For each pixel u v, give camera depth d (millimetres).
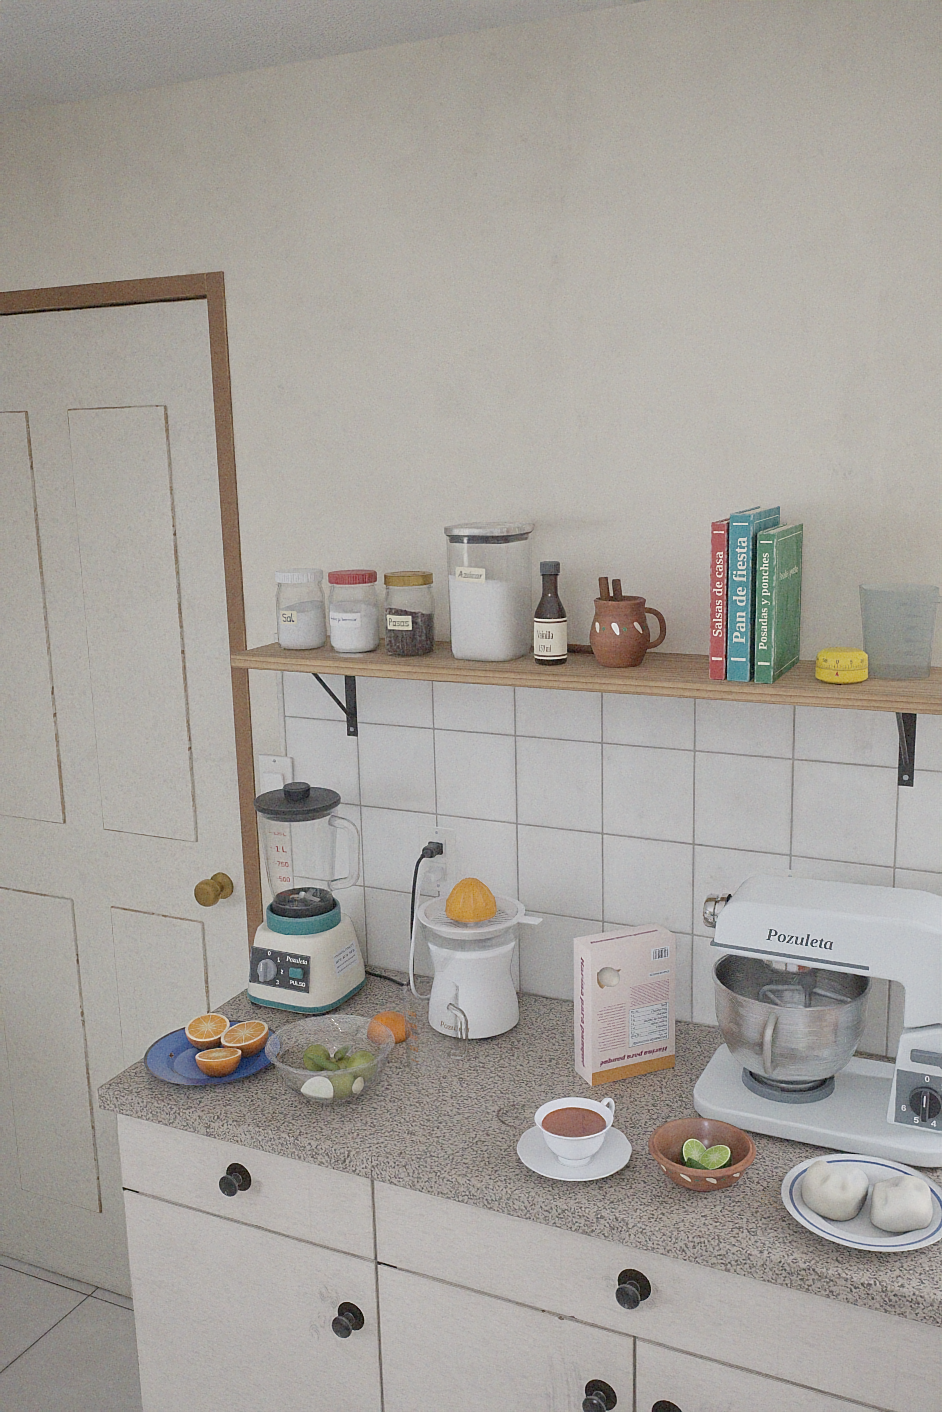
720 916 1738
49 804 2617
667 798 2010
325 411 2146
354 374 2109
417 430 2079
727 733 1947
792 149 1752
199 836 2470
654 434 1911
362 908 2306
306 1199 1818
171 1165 1921
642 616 1842
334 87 2026
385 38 1935
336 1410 1872
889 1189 1529
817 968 1734
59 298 2333
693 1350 1589
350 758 2254
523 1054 1977
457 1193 1656
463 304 2003
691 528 1914
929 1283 1428
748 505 1871
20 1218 2918
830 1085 1769
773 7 1727
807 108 1733
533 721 2085
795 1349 1527
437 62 1945
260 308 2162
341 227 2068
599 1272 1627
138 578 2404
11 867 2710
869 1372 1491
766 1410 1561
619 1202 1593
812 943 1687
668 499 1921
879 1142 1652
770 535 1670
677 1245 1530
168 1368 2011
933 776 1828
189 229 2193
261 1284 1888
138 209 2230
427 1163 1689
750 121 1768
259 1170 1846
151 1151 1934
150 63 2031
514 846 2146
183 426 2301
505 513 2040
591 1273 1632
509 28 1888
